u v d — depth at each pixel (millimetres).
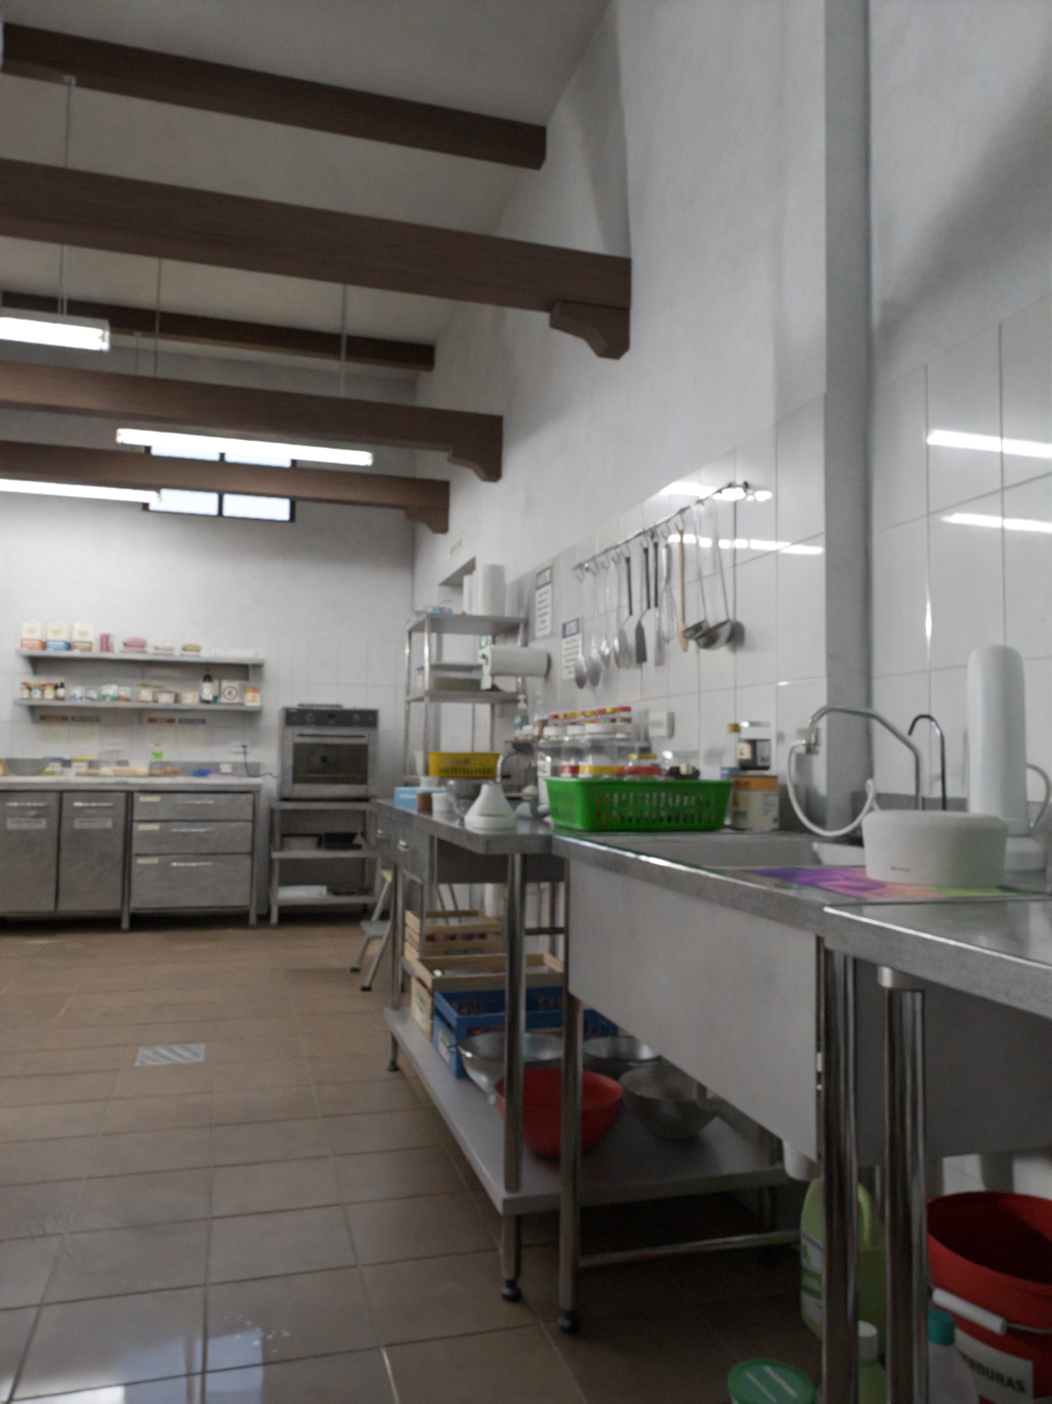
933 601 1978
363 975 4882
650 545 3075
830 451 2183
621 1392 1692
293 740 6234
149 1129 2843
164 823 5980
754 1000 1237
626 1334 1863
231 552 6802
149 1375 1720
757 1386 1368
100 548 6577
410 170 4629
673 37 3037
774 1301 1984
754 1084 1231
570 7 3611
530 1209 1981
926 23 2059
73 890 5825
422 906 4114
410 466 7173
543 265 3219
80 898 5832
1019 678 1574
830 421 2187
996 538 1820
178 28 3744
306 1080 3293
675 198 2986
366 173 4658
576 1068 1895
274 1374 1727
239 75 3946
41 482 5871
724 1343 1843
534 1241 2216
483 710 5020
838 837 2100
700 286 2804
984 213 1881
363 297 5917
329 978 4806
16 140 4445
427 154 4505
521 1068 2006
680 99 2973
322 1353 1790
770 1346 1831
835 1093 1074
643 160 3235
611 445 3431
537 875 2603
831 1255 1067
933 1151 1116
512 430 4672
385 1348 1808
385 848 3218
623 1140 2274
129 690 6479
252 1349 1799
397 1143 2767
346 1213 2345
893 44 2163
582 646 3640
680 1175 2086
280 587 6878
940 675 1952
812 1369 1764
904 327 2097
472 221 5062
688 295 2878
